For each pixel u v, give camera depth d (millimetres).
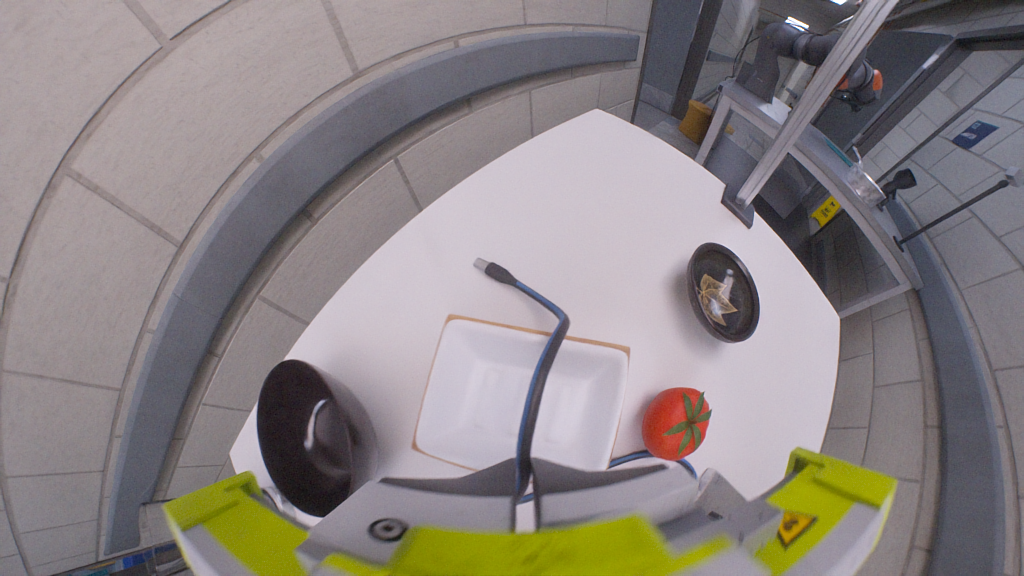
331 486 136
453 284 224
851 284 444
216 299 234
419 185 524
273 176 230
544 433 152
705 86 1589
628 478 51
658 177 257
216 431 318
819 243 815
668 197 244
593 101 695
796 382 138
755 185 182
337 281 517
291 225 335
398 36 210
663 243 221
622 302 203
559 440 148
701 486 123
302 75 163
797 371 143
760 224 222
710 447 143
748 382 157
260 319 370
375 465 136
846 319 440
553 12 297
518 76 415
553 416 154
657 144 288
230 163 164
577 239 229
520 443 93
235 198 194
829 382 120
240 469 156
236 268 252
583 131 302
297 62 141
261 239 274
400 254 242
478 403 163
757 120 432
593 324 199
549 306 181
